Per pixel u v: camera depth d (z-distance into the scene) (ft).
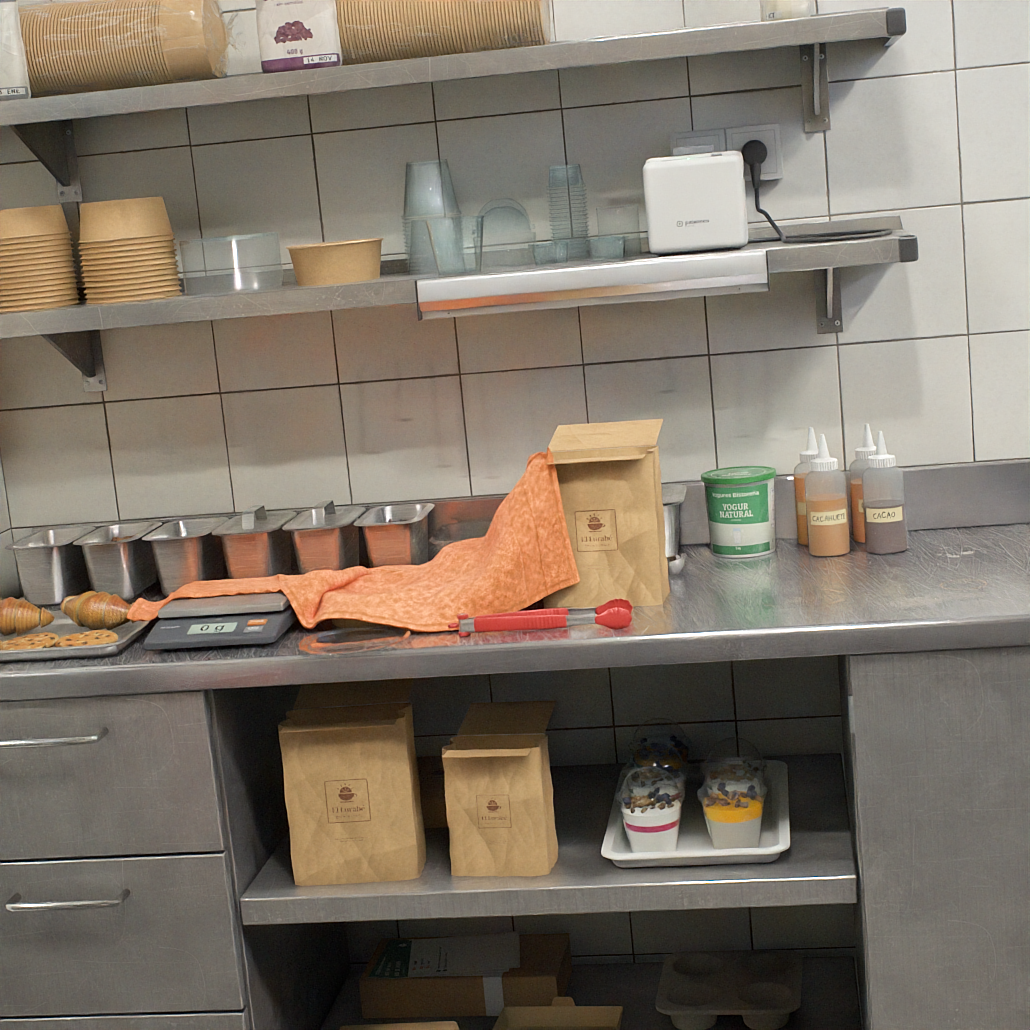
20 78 9.124
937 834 8.043
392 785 8.592
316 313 9.939
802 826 8.856
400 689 8.948
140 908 8.603
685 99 9.481
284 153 9.801
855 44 9.324
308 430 10.065
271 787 9.289
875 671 7.944
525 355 9.834
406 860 8.630
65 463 10.281
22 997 8.768
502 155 9.655
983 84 9.280
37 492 10.334
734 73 9.427
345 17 9.032
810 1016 9.434
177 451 10.184
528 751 8.436
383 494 10.077
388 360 9.936
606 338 9.762
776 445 9.750
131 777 8.486
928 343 9.552
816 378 9.659
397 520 9.897
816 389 9.669
